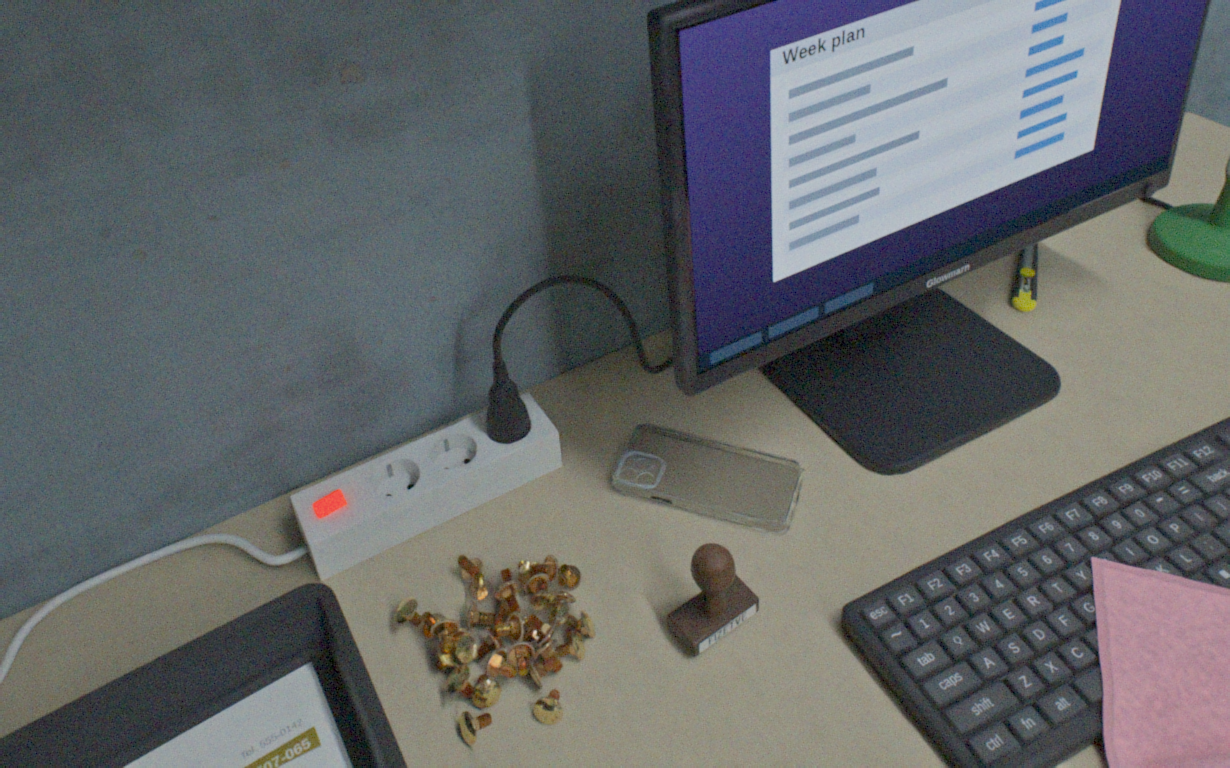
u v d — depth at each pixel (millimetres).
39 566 819
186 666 720
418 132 794
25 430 759
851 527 825
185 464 837
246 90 715
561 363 988
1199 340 971
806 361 963
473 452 884
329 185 779
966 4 738
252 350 816
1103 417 902
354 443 911
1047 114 831
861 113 735
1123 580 749
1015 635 721
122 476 815
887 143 760
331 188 781
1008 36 772
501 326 820
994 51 772
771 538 821
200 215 743
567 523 847
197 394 812
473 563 808
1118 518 790
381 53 749
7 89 647
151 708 720
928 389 924
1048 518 791
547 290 935
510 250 892
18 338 724
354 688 695
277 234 778
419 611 792
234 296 786
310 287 814
